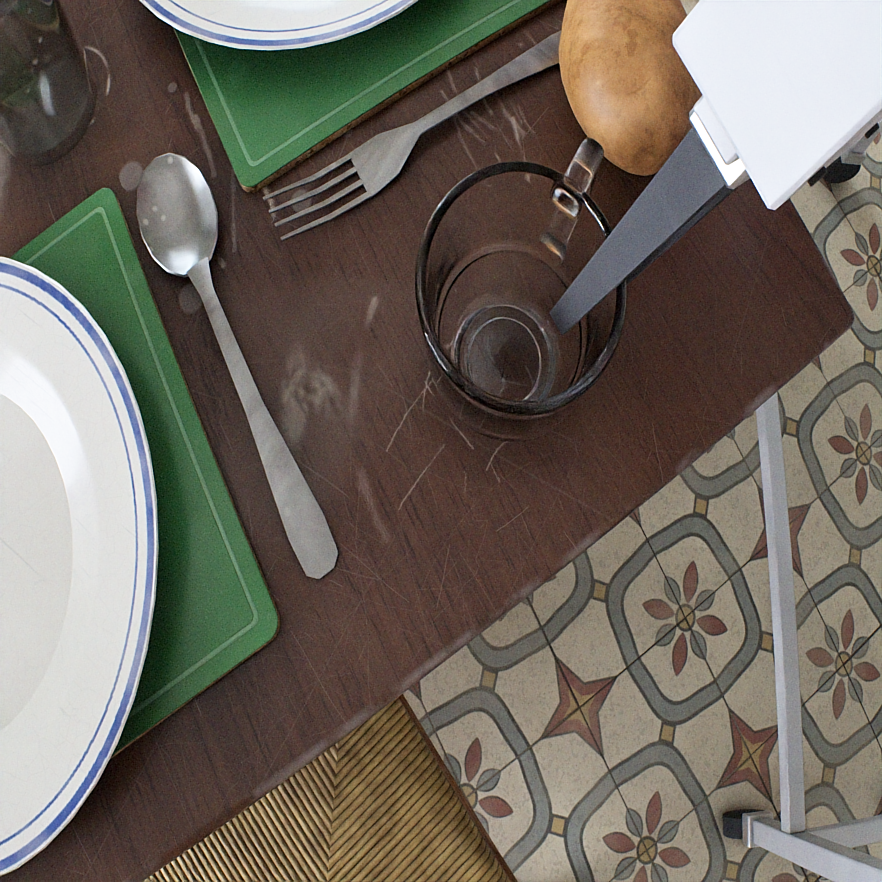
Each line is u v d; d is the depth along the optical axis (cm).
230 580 33.5
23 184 38.0
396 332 36.6
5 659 32.1
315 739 32.8
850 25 15.9
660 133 32.8
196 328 36.5
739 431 114.9
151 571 31.4
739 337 36.8
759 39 17.6
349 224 37.7
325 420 35.7
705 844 102.7
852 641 108.6
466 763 104.9
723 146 19.4
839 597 110.0
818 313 37.2
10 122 38.8
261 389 35.9
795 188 18.4
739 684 107.3
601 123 33.4
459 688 106.9
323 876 61.3
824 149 17.4
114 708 30.3
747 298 37.2
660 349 36.6
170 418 34.9
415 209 37.9
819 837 80.2
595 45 33.0
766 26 17.4
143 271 36.7
